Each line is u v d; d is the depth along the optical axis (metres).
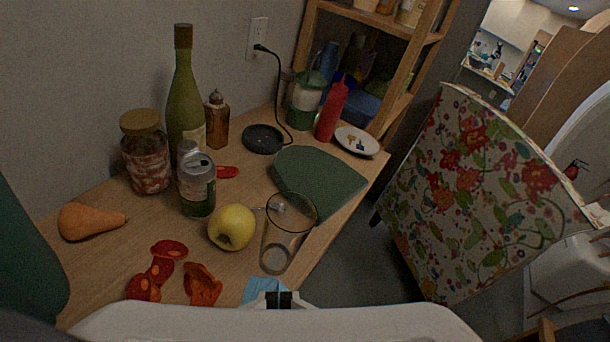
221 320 0.122
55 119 0.341
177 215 0.463
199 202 0.424
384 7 0.810
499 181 0.850
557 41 2.497
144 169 0.413
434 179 1.168
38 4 0.228
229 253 0.432
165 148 0.426
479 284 0.923
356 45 0.972
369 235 1.689
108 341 0.089
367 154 0.711
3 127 0.264
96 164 0.460
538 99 3.056
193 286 0.360
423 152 1.232
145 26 0.391
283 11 0.667
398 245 1.428
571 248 0.990
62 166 0.394
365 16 0.638
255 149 0.633
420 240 1.258
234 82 0.682
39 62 0.269
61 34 0.276
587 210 0.568
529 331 0.932
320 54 0.653
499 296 1.492
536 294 1.163
